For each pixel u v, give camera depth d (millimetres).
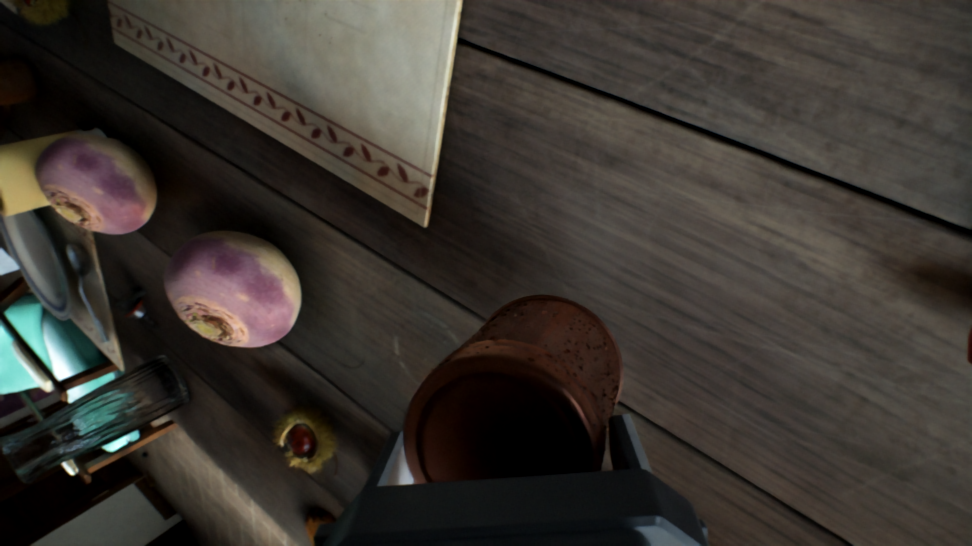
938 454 279
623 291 352
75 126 756
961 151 233
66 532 3958
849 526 320
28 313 2742
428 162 401
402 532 179
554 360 245
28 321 2759
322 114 448
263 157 526
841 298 280
